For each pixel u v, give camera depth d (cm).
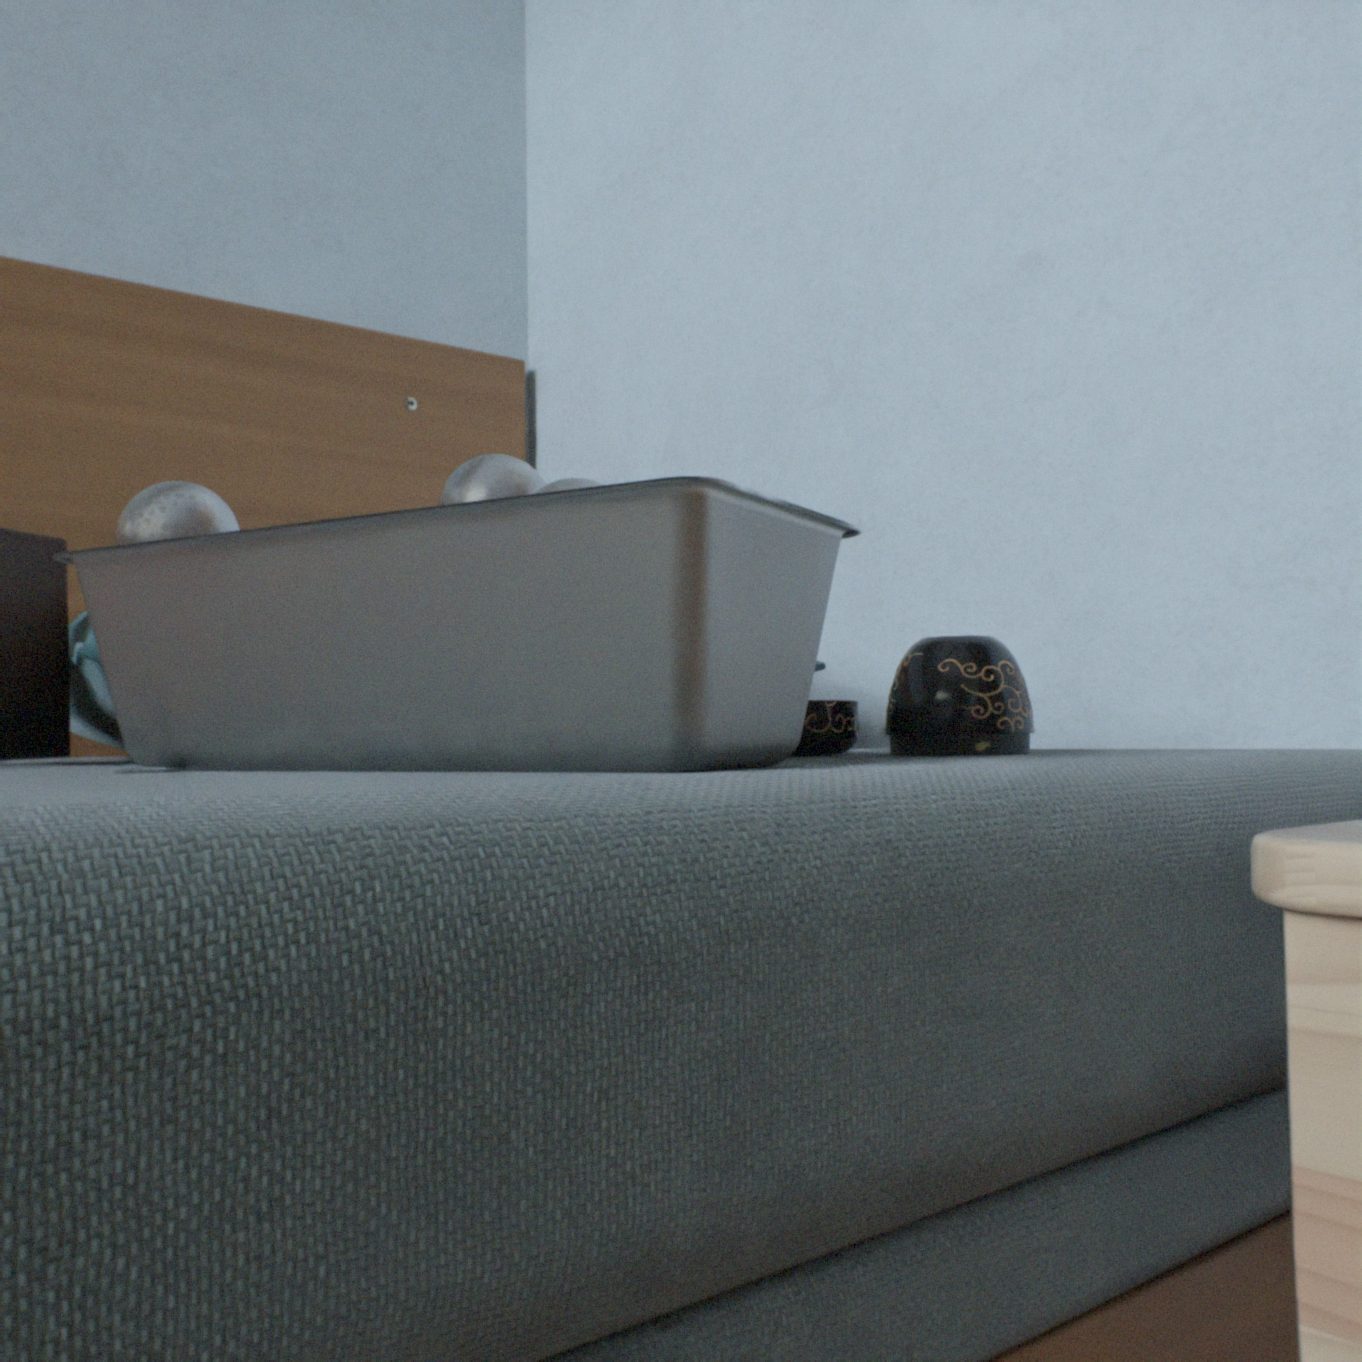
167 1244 21.4
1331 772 51.0
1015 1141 36.0
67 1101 20.5
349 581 41.8
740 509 37.6
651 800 30.7
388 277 115.7
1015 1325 37.1
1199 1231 43.4
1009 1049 35.5
